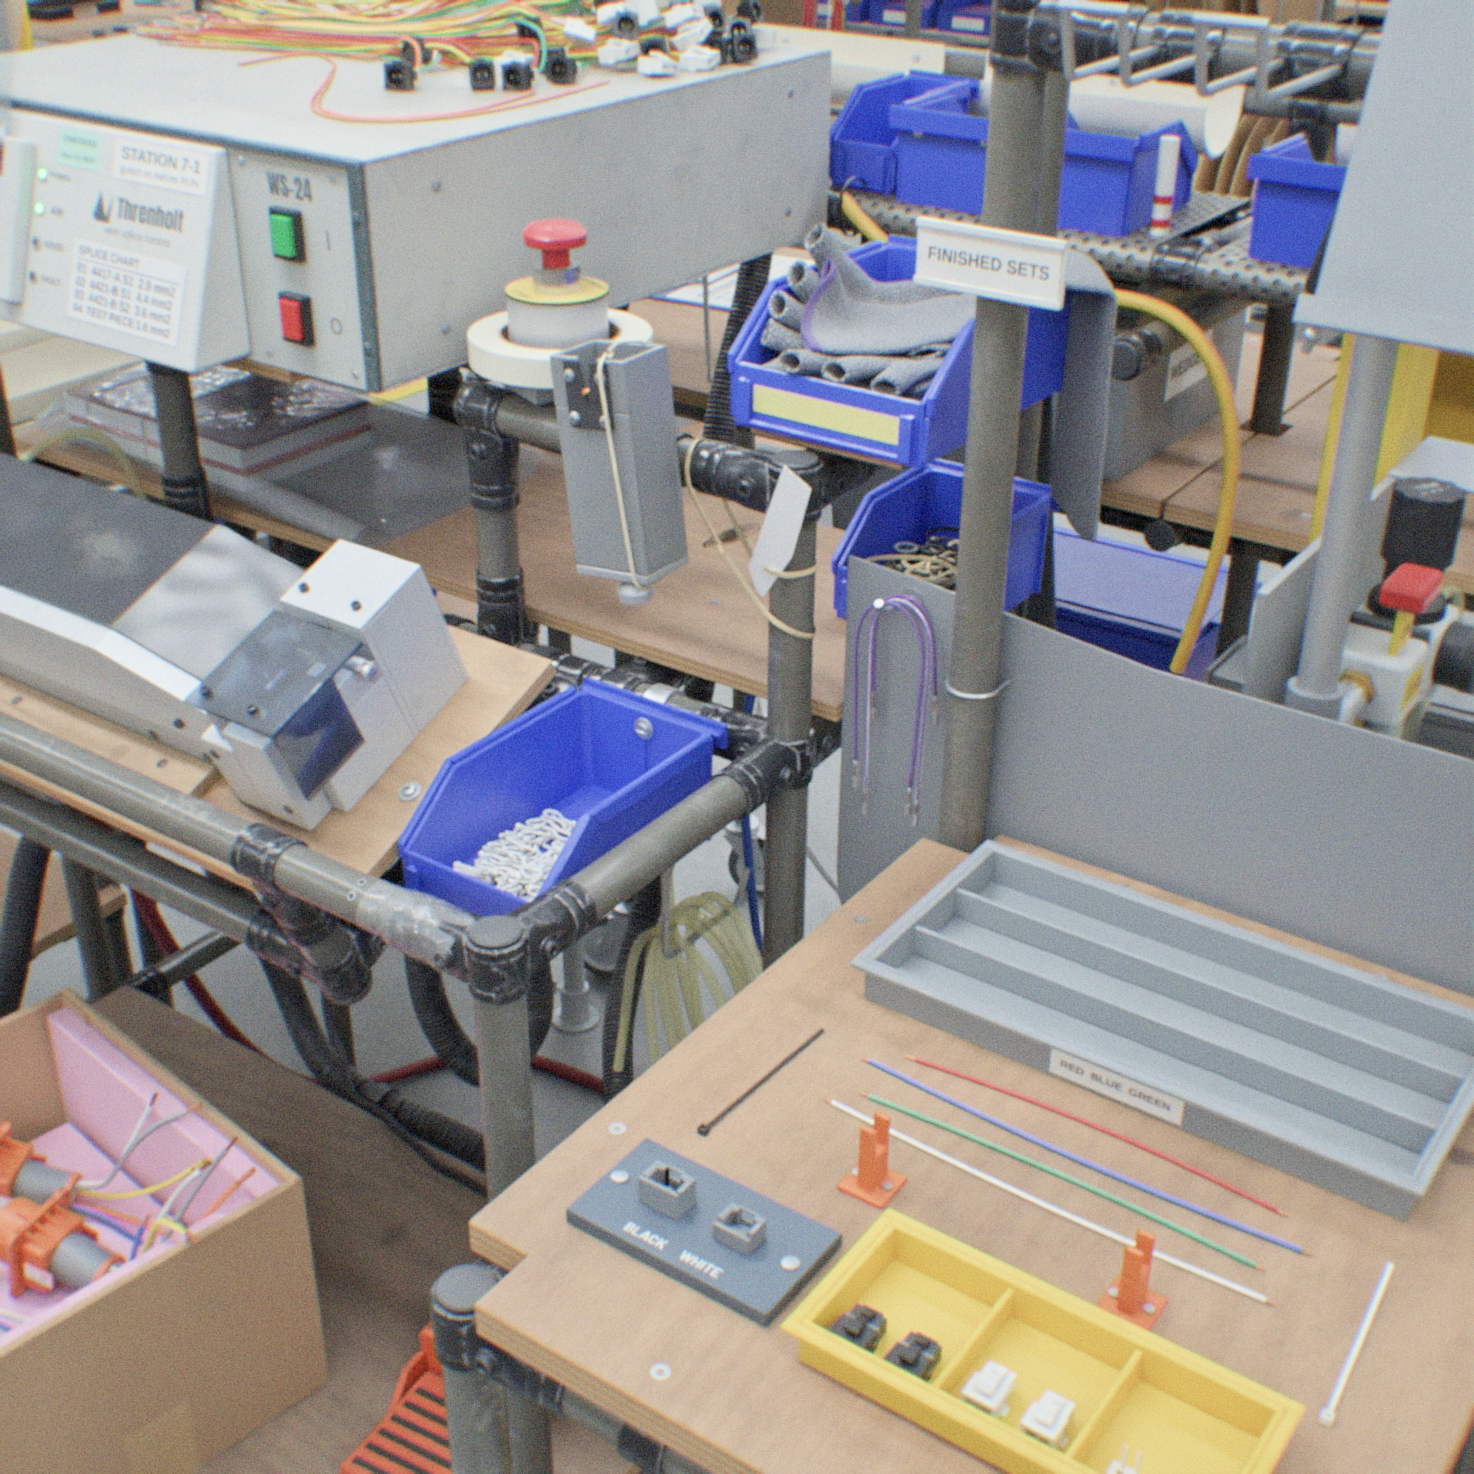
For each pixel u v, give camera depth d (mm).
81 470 1565
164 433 1413
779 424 1108
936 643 1125
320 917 1107
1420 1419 757
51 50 1472
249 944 1176
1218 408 1737
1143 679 1052
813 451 1115
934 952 1018
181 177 1206
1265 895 1061
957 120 1488
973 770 1112
